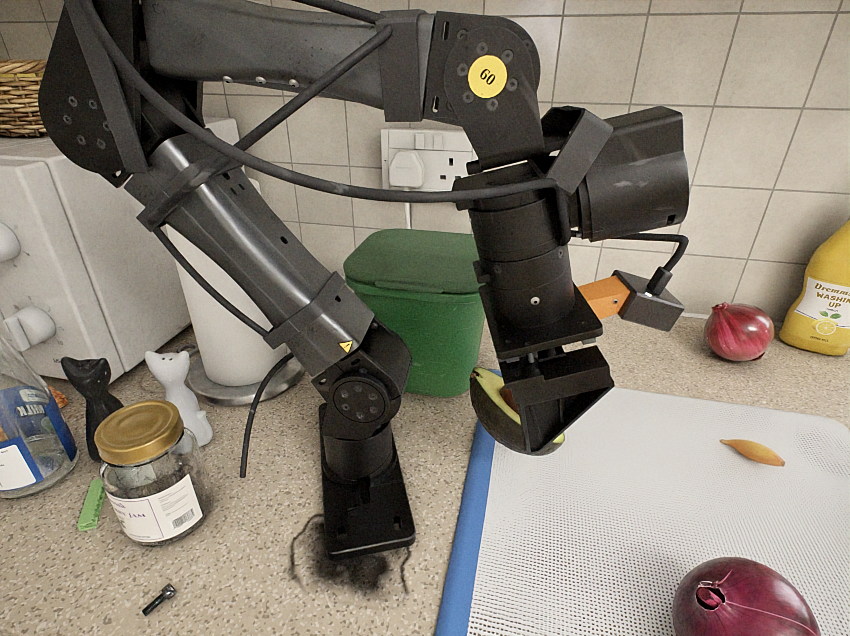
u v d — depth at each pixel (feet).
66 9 0.883
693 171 2.105
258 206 1.162
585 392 1.128
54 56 0.928
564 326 1.069
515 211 0.958
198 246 1.112
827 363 2.058
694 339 2.227
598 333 1.032
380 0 2.074
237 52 0.897
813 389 1.900
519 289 1.055
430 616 1.137
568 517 1.372
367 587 1.196
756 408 1.798
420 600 1.170
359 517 1.335
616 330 2.297
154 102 0.700
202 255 1.576
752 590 0.954
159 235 1.095
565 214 0.957
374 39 0.805
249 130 2.501
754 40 1.841
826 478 1.502
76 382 1.425
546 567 1.244
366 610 1.149
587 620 1.123
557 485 1.476
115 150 1.004
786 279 2.229
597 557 1.264
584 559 1.265
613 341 2.210
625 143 0.894
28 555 1.272
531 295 1.056
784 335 2.183
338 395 1.243
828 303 2.026
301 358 1.226
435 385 1.816
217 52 0.903
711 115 1.990
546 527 1.342
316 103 2.351
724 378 1.963
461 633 1.096
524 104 0.853
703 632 0.965
